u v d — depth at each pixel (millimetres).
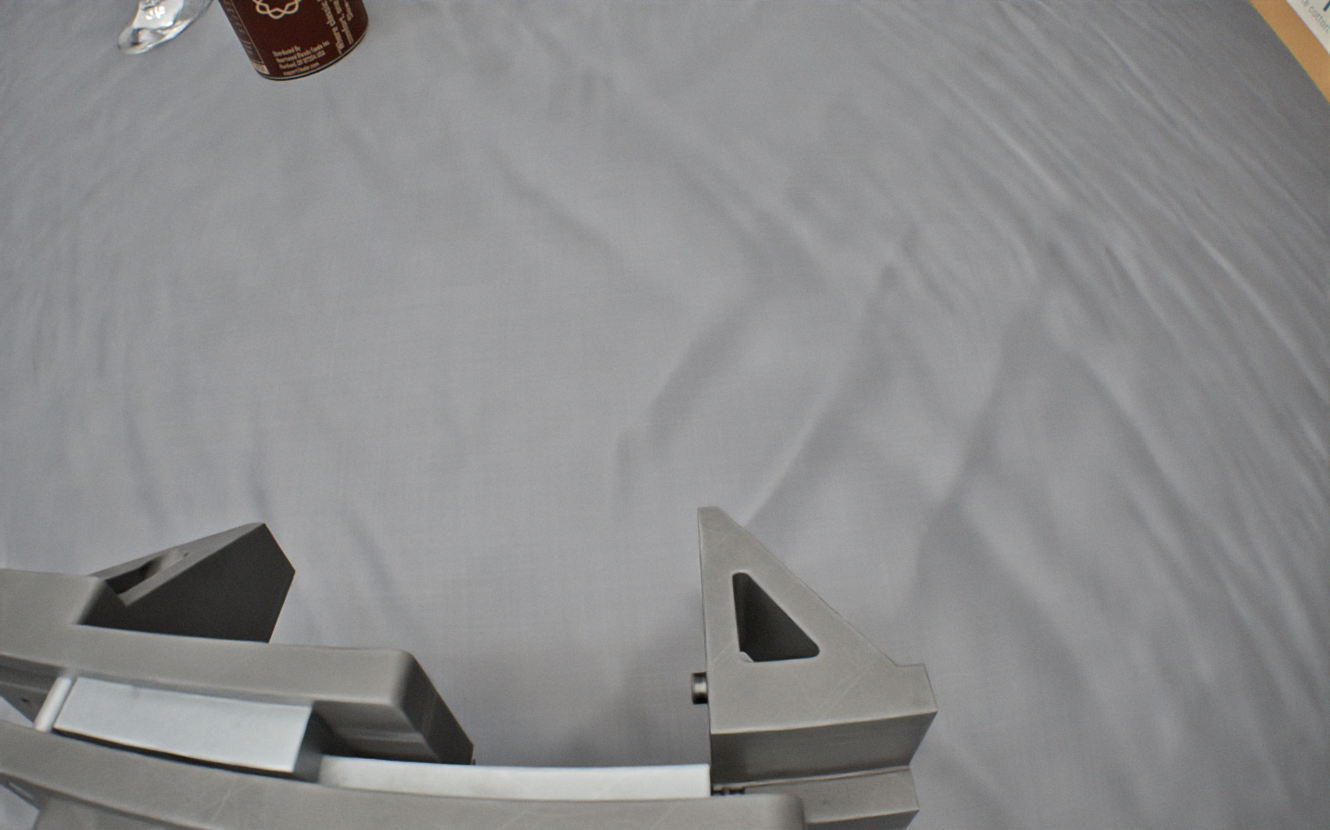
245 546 118
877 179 289
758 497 231
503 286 265
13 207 297
